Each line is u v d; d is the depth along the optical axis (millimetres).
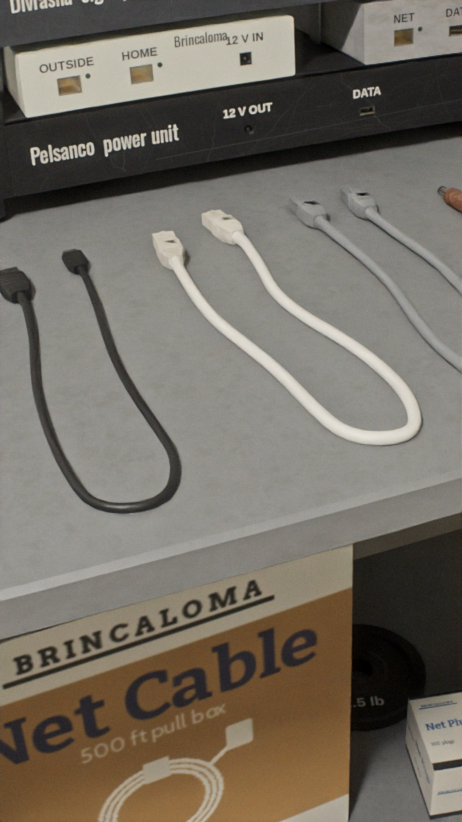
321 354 511
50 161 657
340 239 605
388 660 1015
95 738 718
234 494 424
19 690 672
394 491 422
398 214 646
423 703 906
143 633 691
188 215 663
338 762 835
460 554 1155
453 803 869
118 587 398
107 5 623
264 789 815
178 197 688
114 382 501
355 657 1017
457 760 852
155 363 513
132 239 637
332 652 771
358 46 696
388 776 918
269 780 812
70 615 397
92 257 619
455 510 436
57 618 396
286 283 576
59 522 416
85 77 640
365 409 470
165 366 510
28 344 536
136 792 759
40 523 416
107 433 465
